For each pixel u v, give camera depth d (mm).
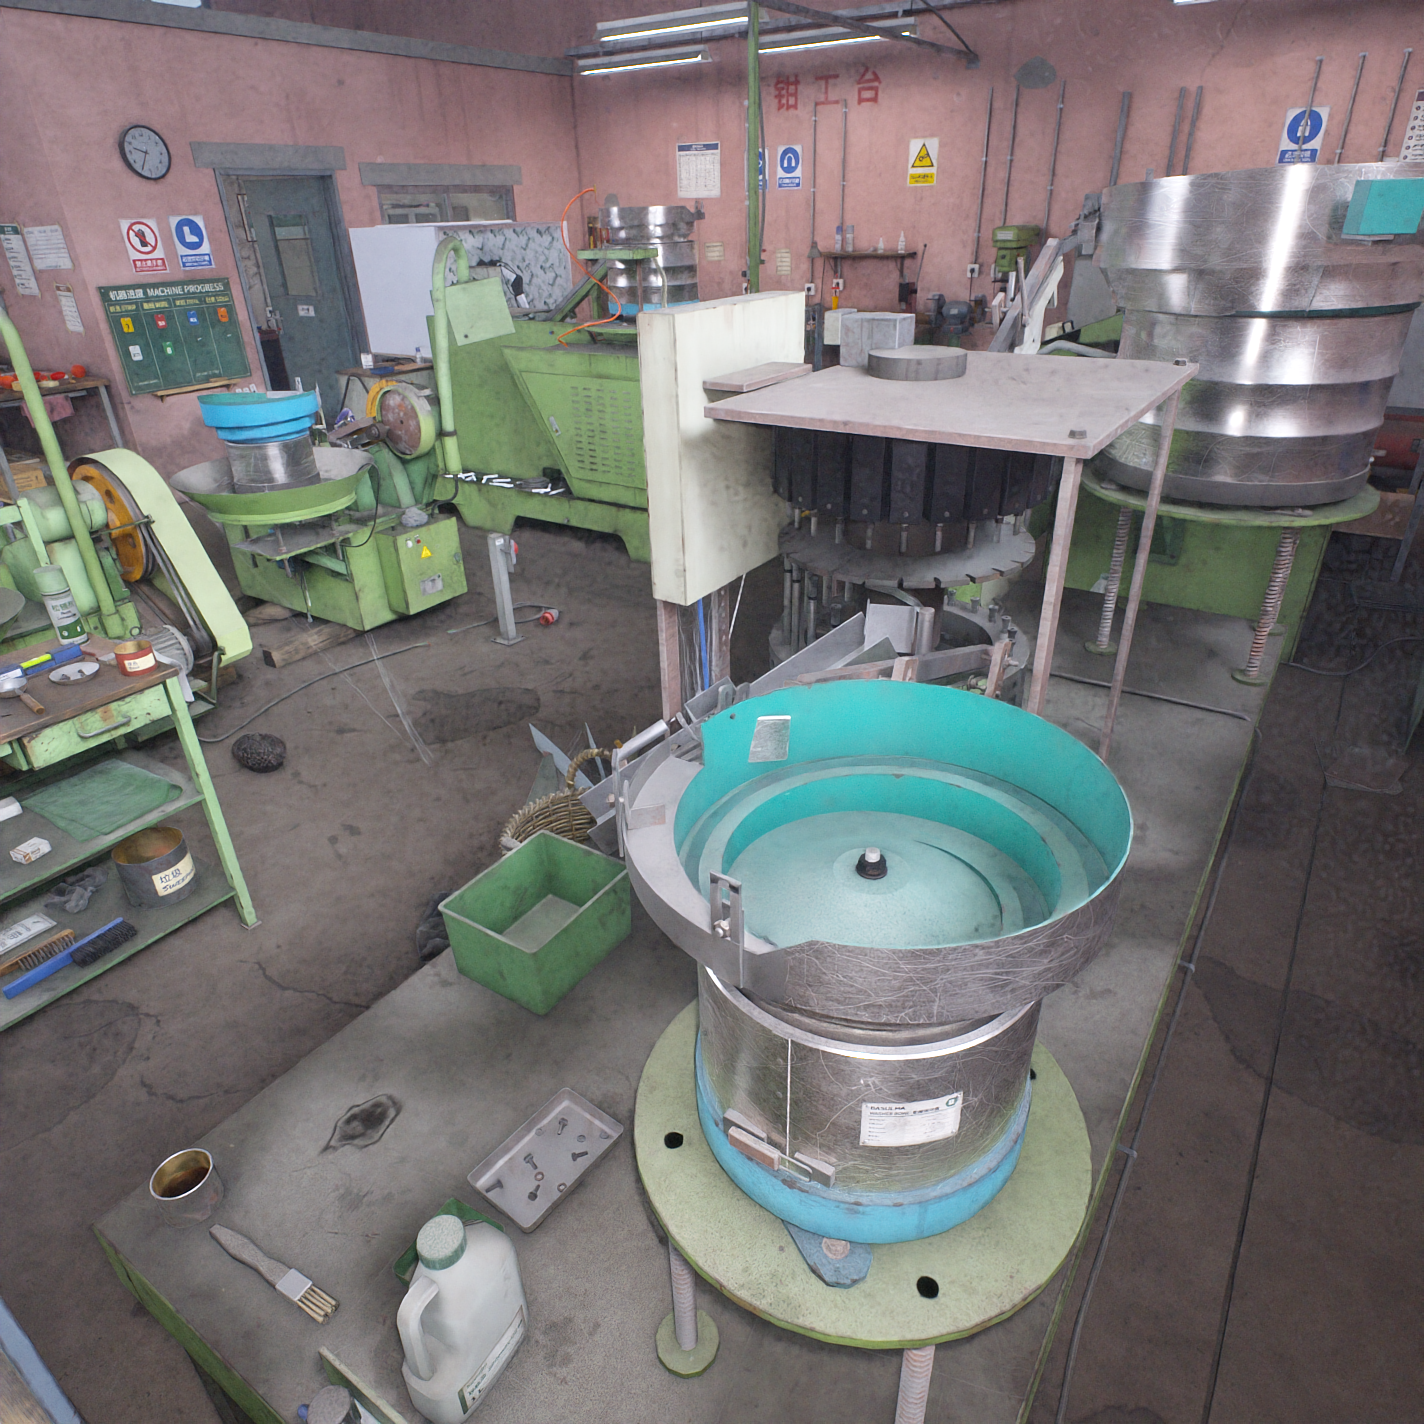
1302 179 1713
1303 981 2377
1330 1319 1666
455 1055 1345
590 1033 1375
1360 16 5616
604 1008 1417
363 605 4282
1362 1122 2015
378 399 4167
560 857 1590
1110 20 6280
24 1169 1996
